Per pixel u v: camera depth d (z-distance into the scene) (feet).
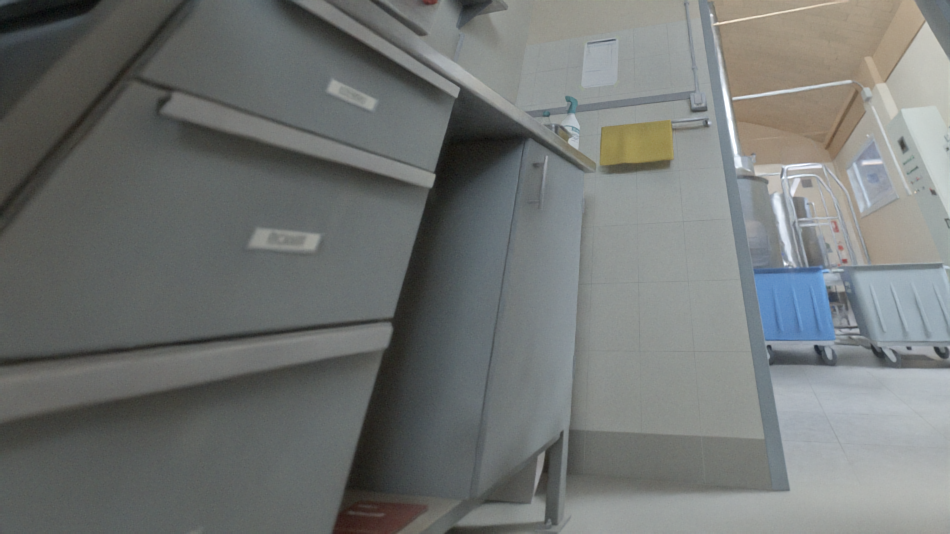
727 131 5.679
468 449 2.451
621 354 4.499
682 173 5.503
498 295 2.921
